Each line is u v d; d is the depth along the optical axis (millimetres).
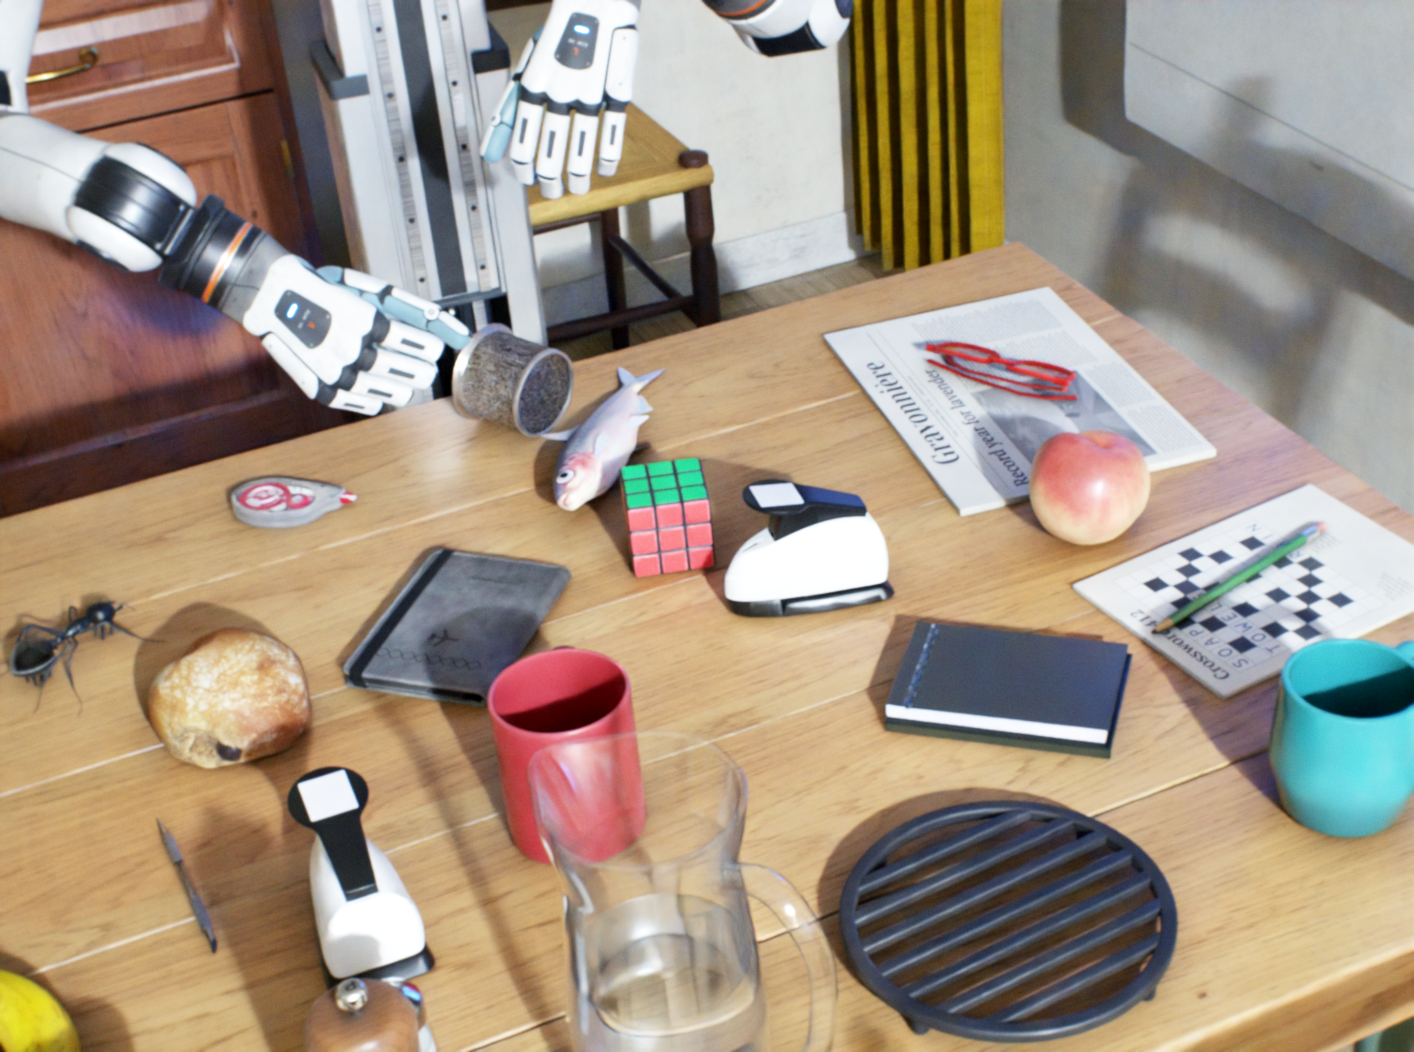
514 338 1597
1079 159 3071
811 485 1519
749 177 3381
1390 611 1334
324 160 3065
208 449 2685
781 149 3380
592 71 1482
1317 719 1122
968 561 1422
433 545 1488
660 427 1605
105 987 1139
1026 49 3120
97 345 2556
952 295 1755
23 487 2604
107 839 1243
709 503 1410
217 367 2636
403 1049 877
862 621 1373
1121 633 1342
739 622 1382
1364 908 1120
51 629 1395
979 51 2844
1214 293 2845
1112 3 2871
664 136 2868
